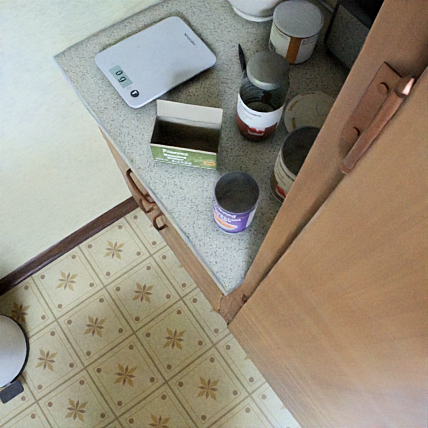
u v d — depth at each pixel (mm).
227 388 1424
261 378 1440
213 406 1400
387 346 269
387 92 148
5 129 892
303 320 422
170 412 1387
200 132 721
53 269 1561
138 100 755
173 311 1517
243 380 1435
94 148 1179
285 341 584
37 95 875
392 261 200
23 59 771
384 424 391
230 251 670
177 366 1446
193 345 1474
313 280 319
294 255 322
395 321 236
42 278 1546
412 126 136
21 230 1284
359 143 167
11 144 944
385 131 150
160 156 705
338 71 819
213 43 836
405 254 186
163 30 822
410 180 154
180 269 1578
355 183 187
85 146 1143
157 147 674
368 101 161
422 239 169
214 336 1488
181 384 1424
